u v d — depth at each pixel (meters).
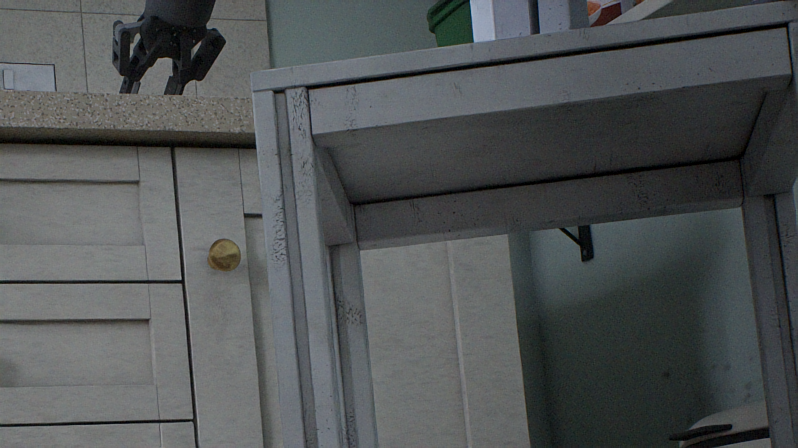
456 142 1.768
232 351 2.186
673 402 2.695
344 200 1.875
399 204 1.940
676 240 2.682
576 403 2.905
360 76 1.568
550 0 1.720
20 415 2.096
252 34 2.908
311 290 1.552
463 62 1.556
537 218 1.917
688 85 1.529
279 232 1.562
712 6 2.329
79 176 2.161
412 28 3.005
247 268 2.208
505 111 1.549
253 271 2.218
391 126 1.562
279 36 2.931
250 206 2.221
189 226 2.193
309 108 1.574
